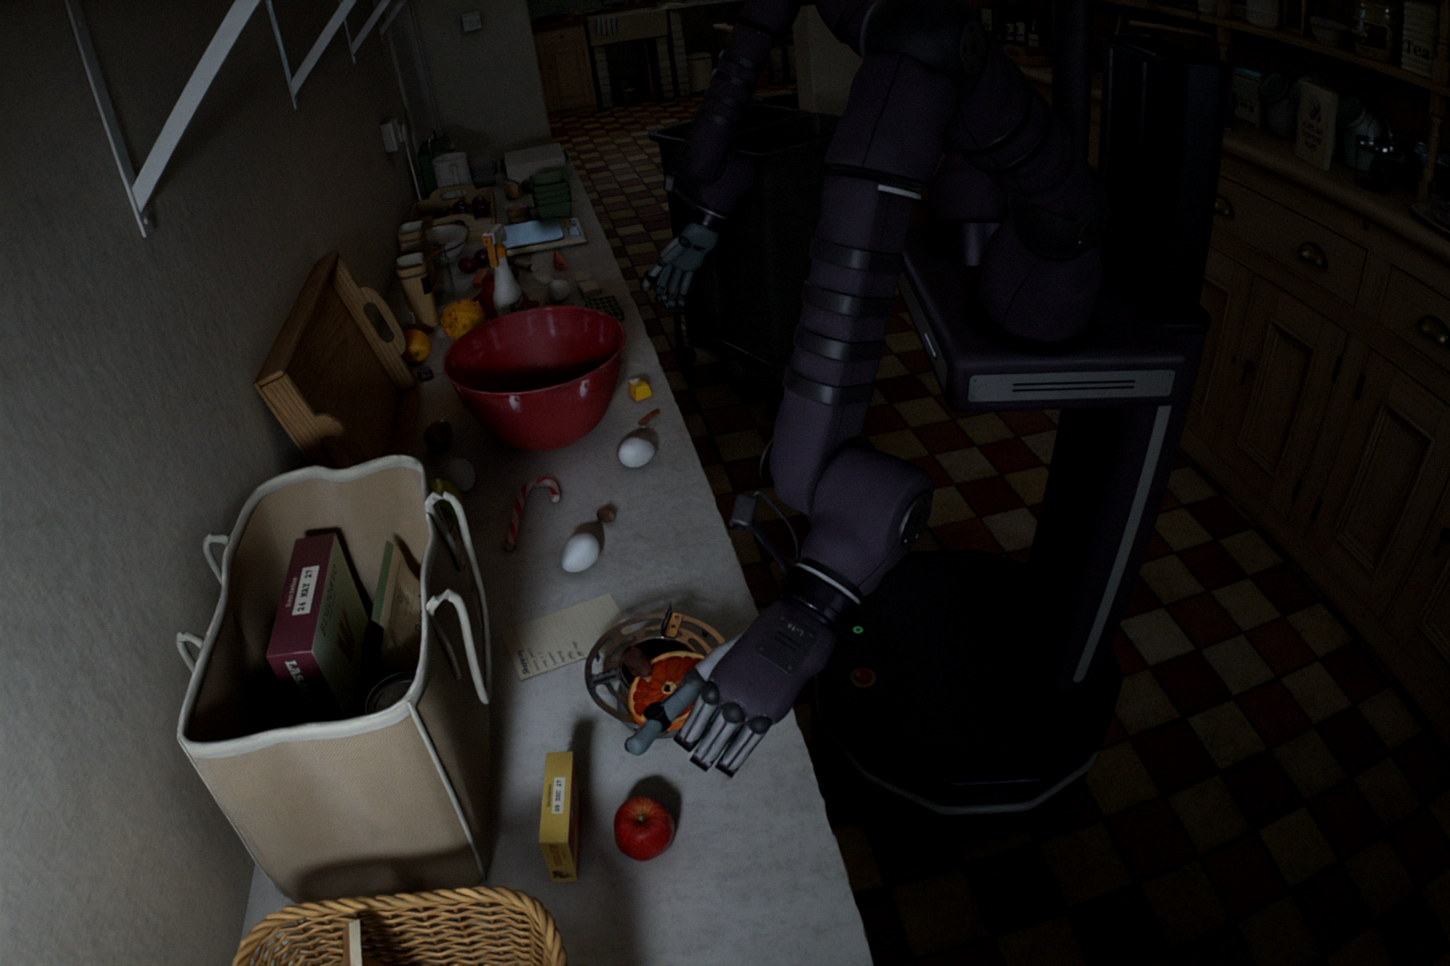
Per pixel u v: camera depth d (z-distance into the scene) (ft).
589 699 2.794
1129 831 3.831
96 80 2.248
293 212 4.258
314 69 5.189
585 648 2.998
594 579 3.313
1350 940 2.549
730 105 4.039
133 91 2.525
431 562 2.273
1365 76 3.895
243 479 3.041
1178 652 4.744
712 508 3.535
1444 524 3.246
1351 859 2.926
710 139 4.137
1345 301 4.079
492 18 12.201
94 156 2.231
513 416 3.862
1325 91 3.881
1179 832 3.677
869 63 1.769
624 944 2.008
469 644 2.127
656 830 2.152
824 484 1.944
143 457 2.310
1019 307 2.657
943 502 6.794
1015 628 4.483
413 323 5.724
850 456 1.935
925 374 8.574
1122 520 3.268
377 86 7.704
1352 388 4.130
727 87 4.018
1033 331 2.678
